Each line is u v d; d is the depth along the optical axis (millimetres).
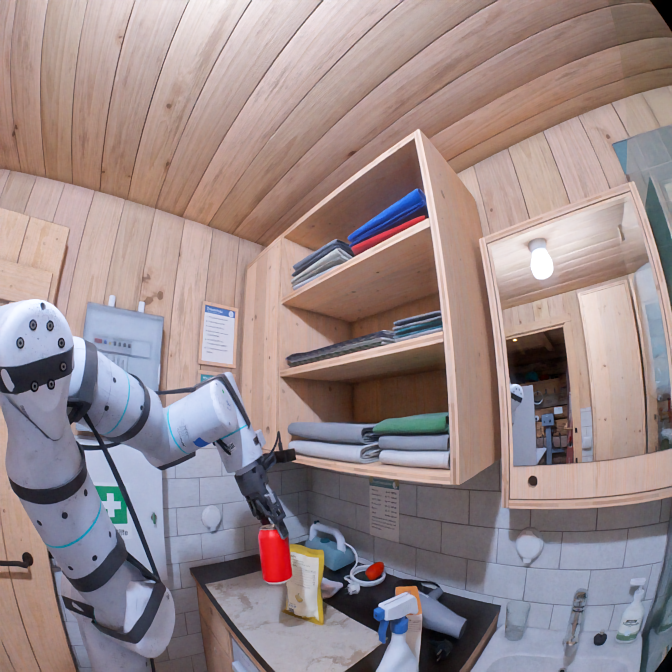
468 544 776
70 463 245
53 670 382
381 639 387
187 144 827
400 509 995
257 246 1448
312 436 858
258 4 458
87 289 888
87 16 344
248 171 981
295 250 1154
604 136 540
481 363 656
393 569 969
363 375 1019
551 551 575
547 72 518
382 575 944
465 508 810
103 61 479
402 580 877
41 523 206
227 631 714
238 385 1271
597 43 356
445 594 778
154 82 594
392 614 396
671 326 335
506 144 803
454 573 787
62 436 239
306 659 544
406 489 990
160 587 349
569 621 427
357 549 1115
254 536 1178
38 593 476
